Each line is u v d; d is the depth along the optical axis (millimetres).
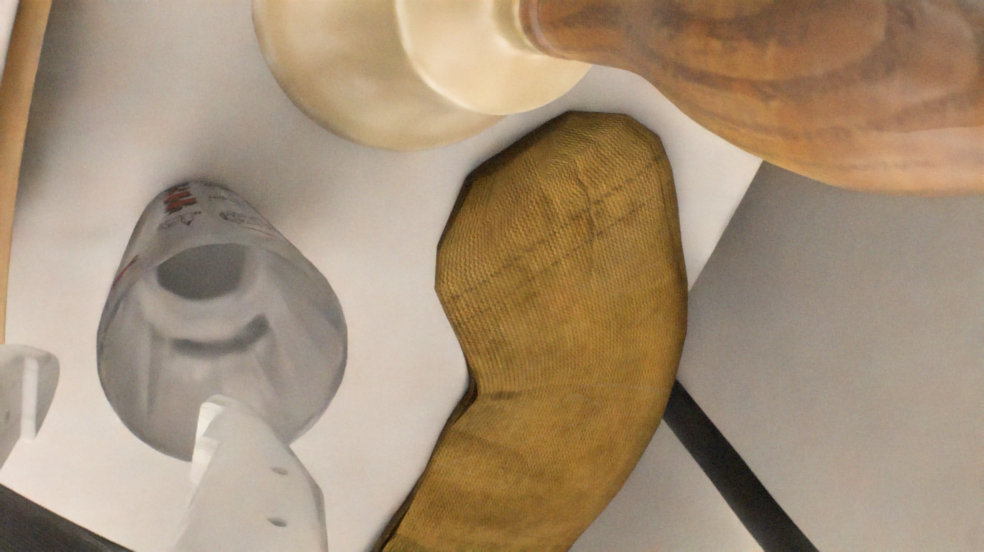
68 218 162
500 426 228
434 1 127
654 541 362
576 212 212
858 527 280
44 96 149
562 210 209
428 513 231
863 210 335
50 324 168
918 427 275
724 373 369
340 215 193
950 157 53
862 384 305
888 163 59
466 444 226
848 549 279
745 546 320
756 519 254
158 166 168
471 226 198
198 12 159
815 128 63
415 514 229
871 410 297
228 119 172
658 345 249
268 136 178
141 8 153
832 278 337
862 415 299
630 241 227
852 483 291
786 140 67
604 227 219
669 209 231
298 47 162
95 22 149
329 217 192
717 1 70
